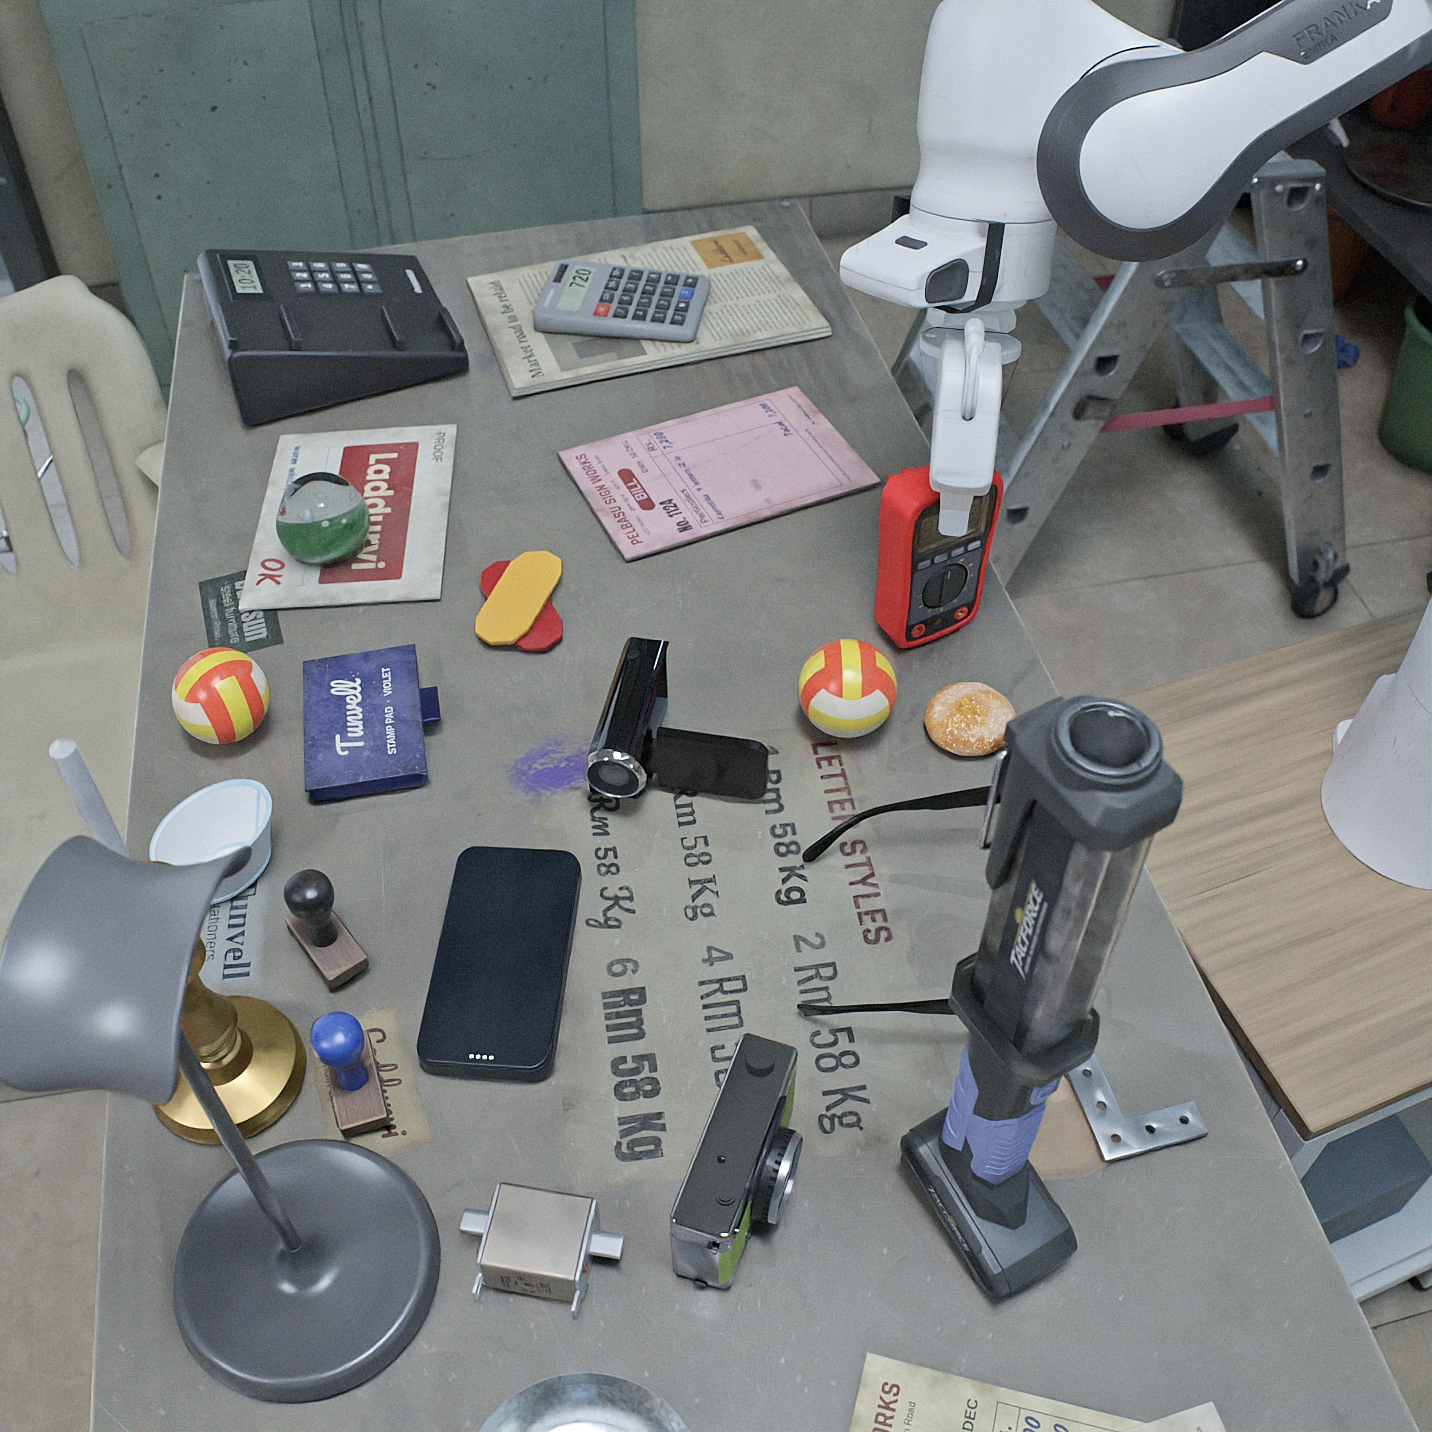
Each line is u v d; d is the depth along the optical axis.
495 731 0.943
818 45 2.778
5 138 2.502
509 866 0.844
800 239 1.385
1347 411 2.639
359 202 2.304
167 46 2.052
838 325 1.276
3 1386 1.444
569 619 1.015
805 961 0.818
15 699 1.560
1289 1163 0.724
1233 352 2.256
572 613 1.019
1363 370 2.736
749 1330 0.672
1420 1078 0.890
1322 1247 0.692
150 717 0.955
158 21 2.022
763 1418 0.643
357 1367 0.644
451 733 0.942
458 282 1.337
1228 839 1.028
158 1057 0.450
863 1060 0.773
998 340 0.870
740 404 1.179
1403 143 2.620
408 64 2.153
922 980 0.808
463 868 0.843
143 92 2.093
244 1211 0.702
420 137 2.243
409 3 2.086
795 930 0.833
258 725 0.921
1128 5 2.833
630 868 0.865
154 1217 0.711
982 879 0.856
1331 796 1.038
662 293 1.264
